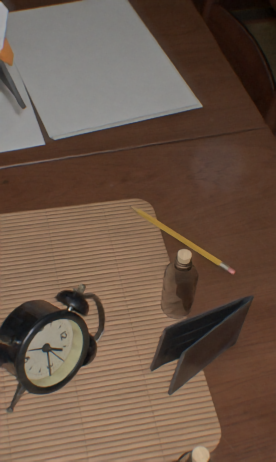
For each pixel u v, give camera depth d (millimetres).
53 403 750
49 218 922
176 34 1226
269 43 2552
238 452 731
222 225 938
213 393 774
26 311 724
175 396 764
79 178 979
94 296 768
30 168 986
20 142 1019
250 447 736
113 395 760
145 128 1057
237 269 891
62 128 1036
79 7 1251
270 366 801
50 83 1104
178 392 768
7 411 728
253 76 1240
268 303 859
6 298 835
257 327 835
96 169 993
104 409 749
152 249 898
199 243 915
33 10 1236
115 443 725
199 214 949
